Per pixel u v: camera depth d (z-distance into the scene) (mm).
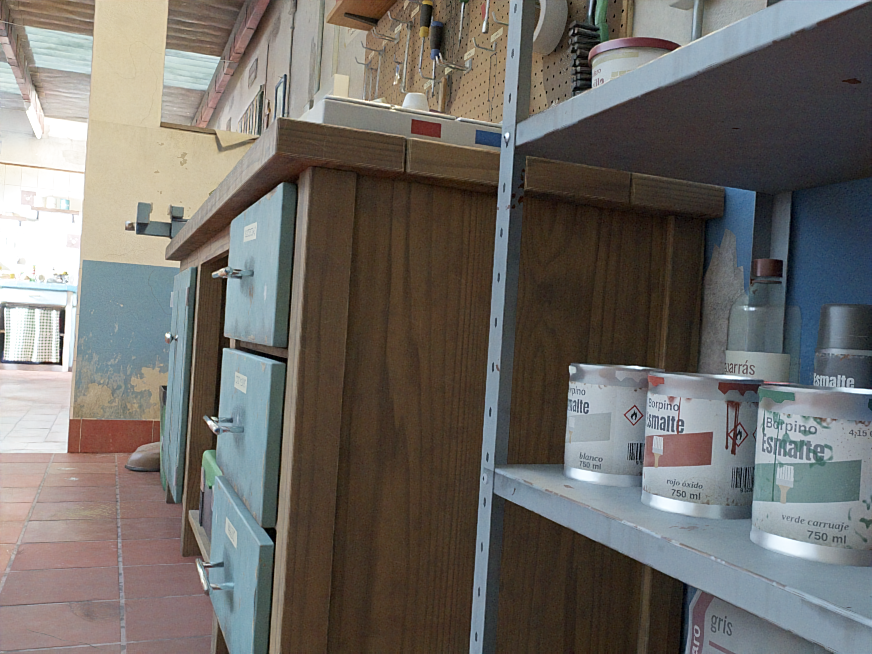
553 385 1124
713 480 697
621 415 827
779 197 1056
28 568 1951
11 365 8017
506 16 1829
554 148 883
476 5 1991
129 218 3639
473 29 2000
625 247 1163
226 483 1386
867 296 941
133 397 3661
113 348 3626
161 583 1903
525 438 1109
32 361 8132
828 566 562
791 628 502
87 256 3579
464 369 1073
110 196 3608
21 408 5026
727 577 555
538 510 798
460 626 1079
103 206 3598
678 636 1187
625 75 704
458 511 1074
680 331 1177
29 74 7032
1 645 1499
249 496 1107
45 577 1893
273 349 1168
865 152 818
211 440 2143
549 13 1541
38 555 2059
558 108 809
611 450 828
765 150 835
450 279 1063
